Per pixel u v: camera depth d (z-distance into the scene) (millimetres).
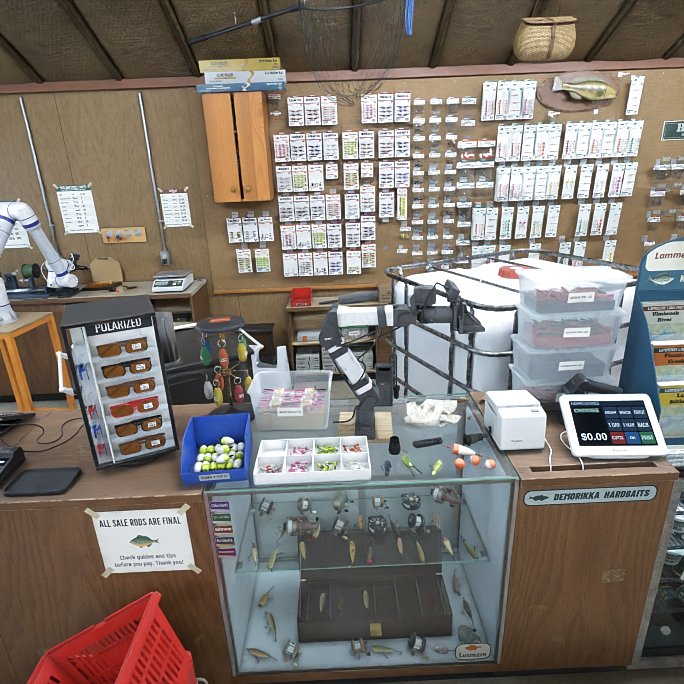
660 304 1665
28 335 3903
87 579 1555
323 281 4273
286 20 3188
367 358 4248
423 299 1547
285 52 3489
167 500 1443
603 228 4162
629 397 1599
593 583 1609
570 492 1479
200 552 1528
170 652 1344
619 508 1505
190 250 4174
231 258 4180
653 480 1457
